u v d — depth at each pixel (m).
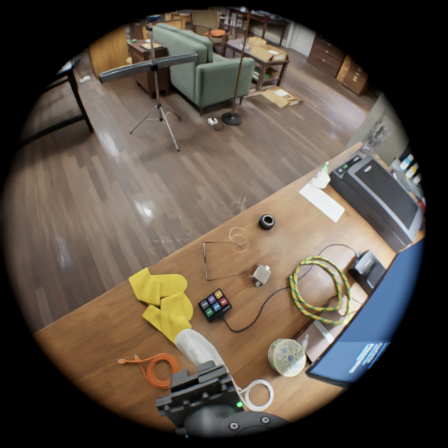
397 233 0.694
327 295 0.634
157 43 2.024
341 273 0.668
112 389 0.452
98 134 2.025
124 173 1.769
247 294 0.619
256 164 1.966
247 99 2.625
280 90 2.791
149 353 0.512
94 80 2.700
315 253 0.710
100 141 1.969
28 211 1.488
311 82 3.250
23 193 1.573
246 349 0.538
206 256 0.671
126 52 2.592
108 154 1.880
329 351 0.405
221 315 0.571
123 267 1.345
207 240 0.701
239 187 1.796
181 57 1.570
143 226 1.517
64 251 1.355
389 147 1.677
